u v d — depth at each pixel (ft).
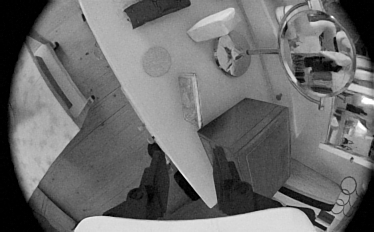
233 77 1.257
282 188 2.148
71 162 2.873
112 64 0.848
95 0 0.671
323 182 1.551
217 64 1.163
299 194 1.902
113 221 0.171
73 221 2.857
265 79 1.484
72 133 1.184
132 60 0.900
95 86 2.882
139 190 0.297
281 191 2.197
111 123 3.212
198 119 0.956
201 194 1.408
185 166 1.251
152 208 0.290
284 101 1.454
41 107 0.977
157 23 0.909
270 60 1.306
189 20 1.002
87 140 3.005
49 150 1.076
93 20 0.712
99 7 0.702
